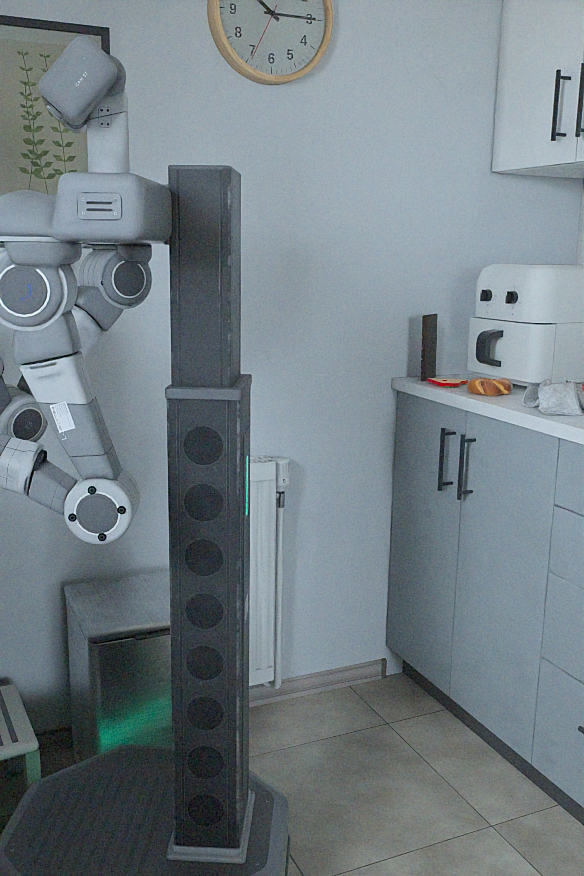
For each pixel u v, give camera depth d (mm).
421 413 2234
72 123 1200
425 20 2149
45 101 1173
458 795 1981
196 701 1351
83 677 1854
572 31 2004
